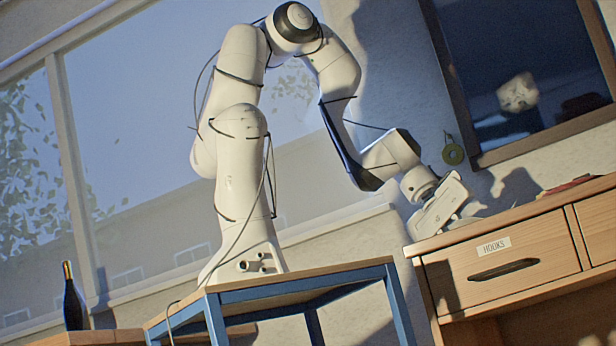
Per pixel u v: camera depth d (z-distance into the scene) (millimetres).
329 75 2041
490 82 2310
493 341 2115
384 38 2491
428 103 2401
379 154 2050
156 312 2744
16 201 9778
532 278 1726
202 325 1855
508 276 1751
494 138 2285
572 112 2192
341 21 2566
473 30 2352
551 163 2214
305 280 1614
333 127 2064
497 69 2305
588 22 2189
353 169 2056
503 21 2314
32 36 3192
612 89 2137
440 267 1823
